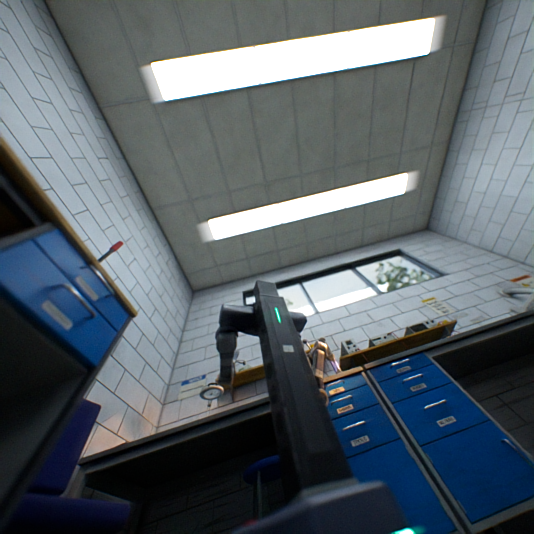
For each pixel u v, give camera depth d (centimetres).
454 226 357.8
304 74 241.4
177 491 141.2
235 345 100.9
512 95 248.3
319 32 230.2
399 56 252.5
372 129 294.9
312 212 333.7
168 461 129.8
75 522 58.8
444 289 263.6
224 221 309.6
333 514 37.3
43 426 47.4
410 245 372.0
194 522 130.0
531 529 106.6
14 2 149.7
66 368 56.2
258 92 245.4
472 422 95.5
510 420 144.4
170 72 216.1
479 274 275.6
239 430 129.4
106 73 210.8
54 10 184.4
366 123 289.1
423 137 317.1
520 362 170.2
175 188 278.2
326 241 376.4
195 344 259.7
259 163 285.2
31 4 165.4
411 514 76.3
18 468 40.8
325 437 55.2
